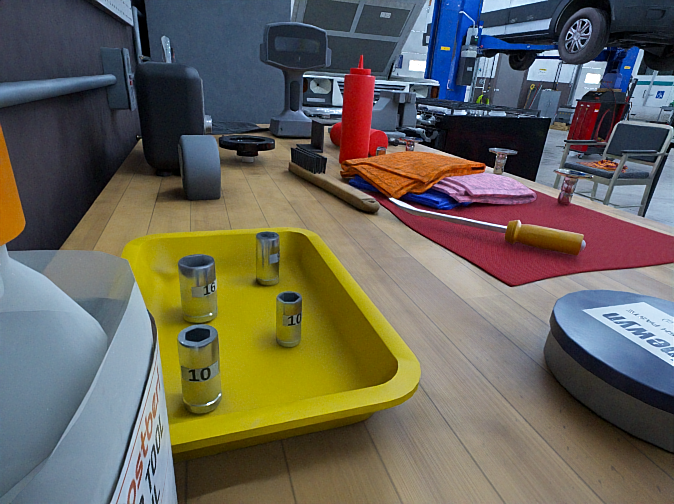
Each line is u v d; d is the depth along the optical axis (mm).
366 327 228
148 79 552
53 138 483
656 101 12172
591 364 210
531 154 2110
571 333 226
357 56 6068
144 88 556
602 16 5705
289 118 1062
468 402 216
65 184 513
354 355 233
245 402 202
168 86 562
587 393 216
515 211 558
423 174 568
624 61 8105
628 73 8243
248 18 1389
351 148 767
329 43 5772
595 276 377
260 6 1386
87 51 672
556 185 3789
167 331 252
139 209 471
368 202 506
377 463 178
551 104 13285
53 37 512
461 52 7003
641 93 12556
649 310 256
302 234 346
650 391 190
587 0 6134
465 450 188
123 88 803
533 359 254
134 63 1209
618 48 7975
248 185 602
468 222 453
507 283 348
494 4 7528
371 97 743
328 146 990
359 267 363
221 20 1369
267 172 688
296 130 1065
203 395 189
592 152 7177
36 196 422
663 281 376
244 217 468
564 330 229
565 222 525
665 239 484
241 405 200
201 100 595
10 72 384
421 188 563
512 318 298
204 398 189
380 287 330
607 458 189
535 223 513
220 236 333
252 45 1424
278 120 1049
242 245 339
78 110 594
